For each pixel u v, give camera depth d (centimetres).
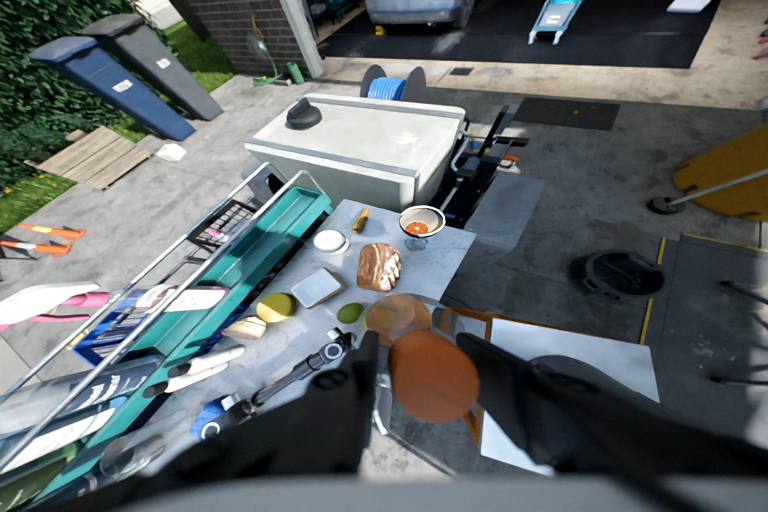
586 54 209.0
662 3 230.8
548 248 128.3
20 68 213.6
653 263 102.5
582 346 40.4
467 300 121.4
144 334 37.9
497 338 43.0
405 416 101.7
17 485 28.1
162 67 199.2
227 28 245.2
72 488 26.6
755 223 118.2
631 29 217.2
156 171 224.3
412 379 5.4
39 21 209.8
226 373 39.8
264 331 42.3
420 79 78.7
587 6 250.7
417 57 253.5
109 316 61.2
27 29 208.7
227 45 268.2
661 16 220.0
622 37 213.2
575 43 220.1
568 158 156.2
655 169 142.0
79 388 25.6
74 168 196.9
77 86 243.3
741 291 102.6
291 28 218.0
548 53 219.0
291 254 92.3
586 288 111.8
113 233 190.0
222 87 293.4
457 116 54.6
